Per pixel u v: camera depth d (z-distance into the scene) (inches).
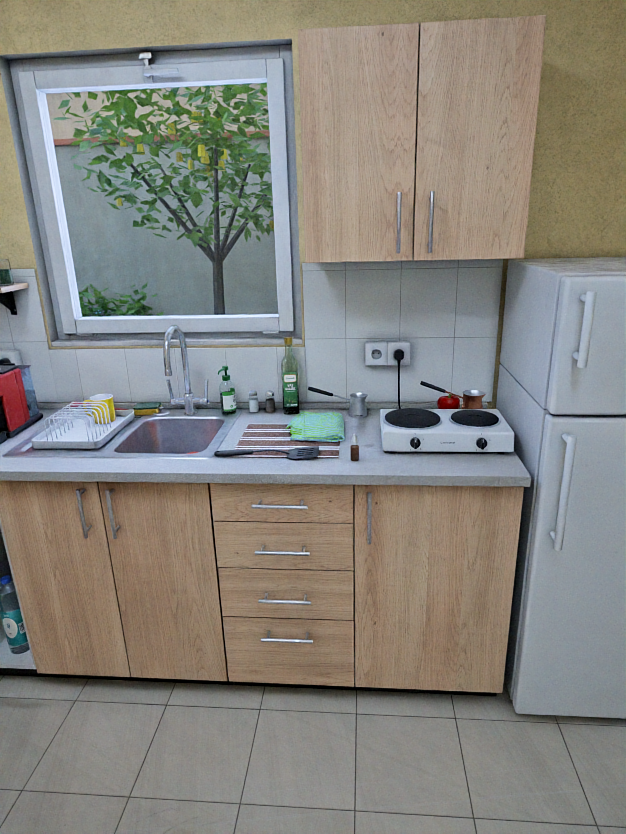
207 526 69.09
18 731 74.10
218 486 67.13
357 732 72.58
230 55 74.24
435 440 67.87
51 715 76.39
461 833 60.36
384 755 69.36
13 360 86.40
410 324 81.32
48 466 68.04
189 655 76.05
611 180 73.38
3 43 73.83
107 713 76.45
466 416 71.62
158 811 63.50
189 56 74.67
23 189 80.05
